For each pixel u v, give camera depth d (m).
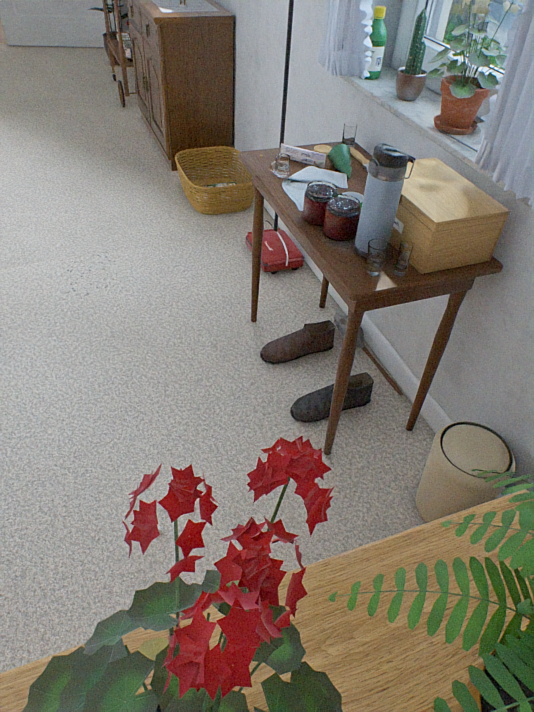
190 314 2.158
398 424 1.794
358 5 1.605
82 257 2.412
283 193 1.530
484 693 0.311
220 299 2.240
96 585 1.357
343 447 1.712
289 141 2.408
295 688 0.375
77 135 3.391
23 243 2.469
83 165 3.087
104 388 1.844
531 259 1.268
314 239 1.356
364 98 1.781
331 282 1.366
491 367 1.475
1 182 2.885
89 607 1.318
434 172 1.362
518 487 0.430
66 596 1.334
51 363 1.918
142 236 2.566
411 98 1.662
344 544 1.472
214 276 2.358
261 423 1.767
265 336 2.084
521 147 1.164
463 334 1.556
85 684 0.397
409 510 1.559
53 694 0.435
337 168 1.649
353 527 1.510
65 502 1.521
